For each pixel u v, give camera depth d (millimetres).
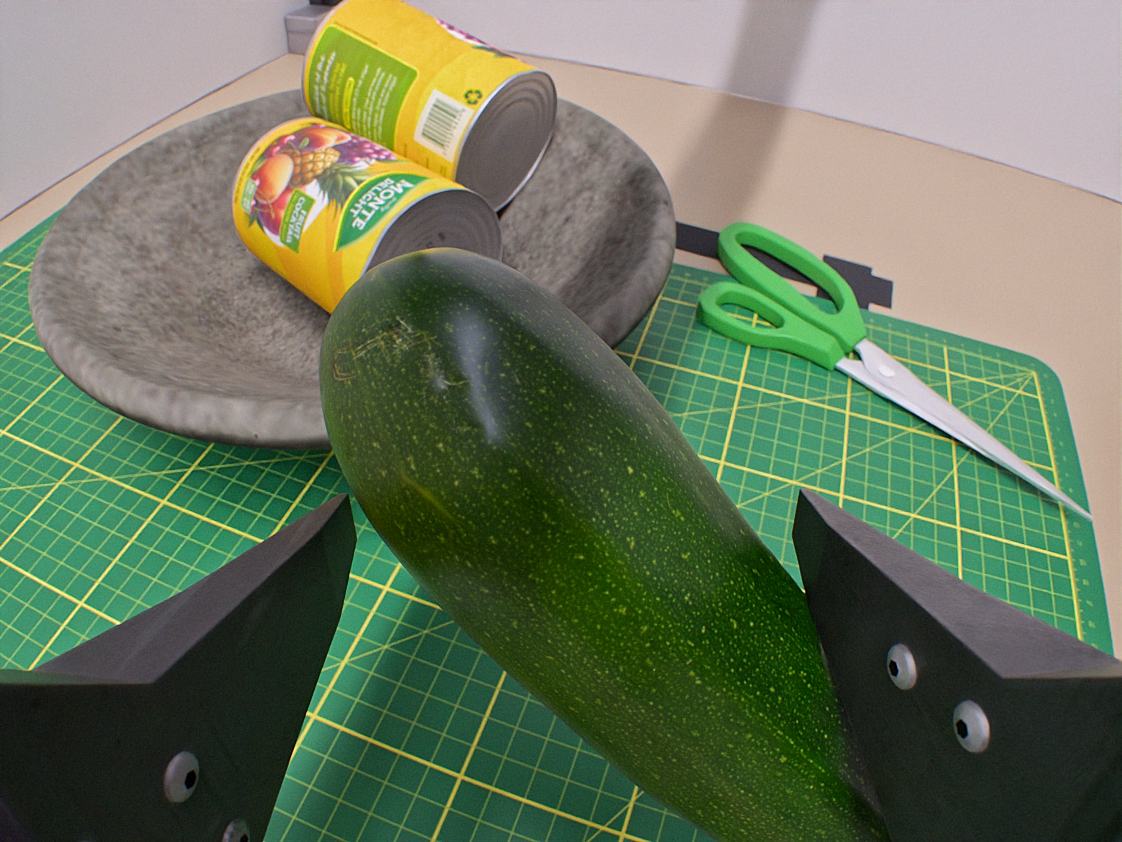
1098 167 491
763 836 106
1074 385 339
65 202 433
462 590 104
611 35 587
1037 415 318
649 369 329
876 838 104
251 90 562
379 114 313
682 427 304
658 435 110
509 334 104
